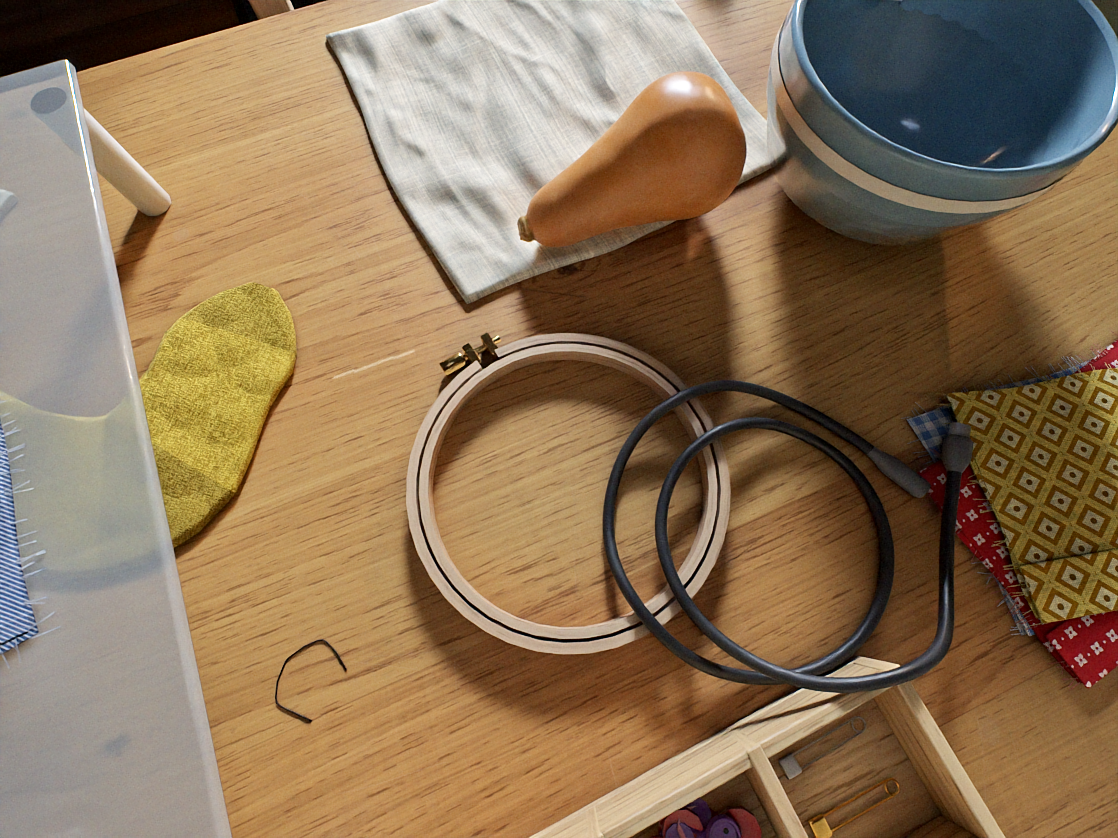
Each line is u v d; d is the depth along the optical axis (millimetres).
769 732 204
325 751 225
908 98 310
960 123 301
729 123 247
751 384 266
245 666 235
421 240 302
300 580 246
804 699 217
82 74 339
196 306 286
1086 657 231
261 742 226
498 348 270
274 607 242
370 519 254
